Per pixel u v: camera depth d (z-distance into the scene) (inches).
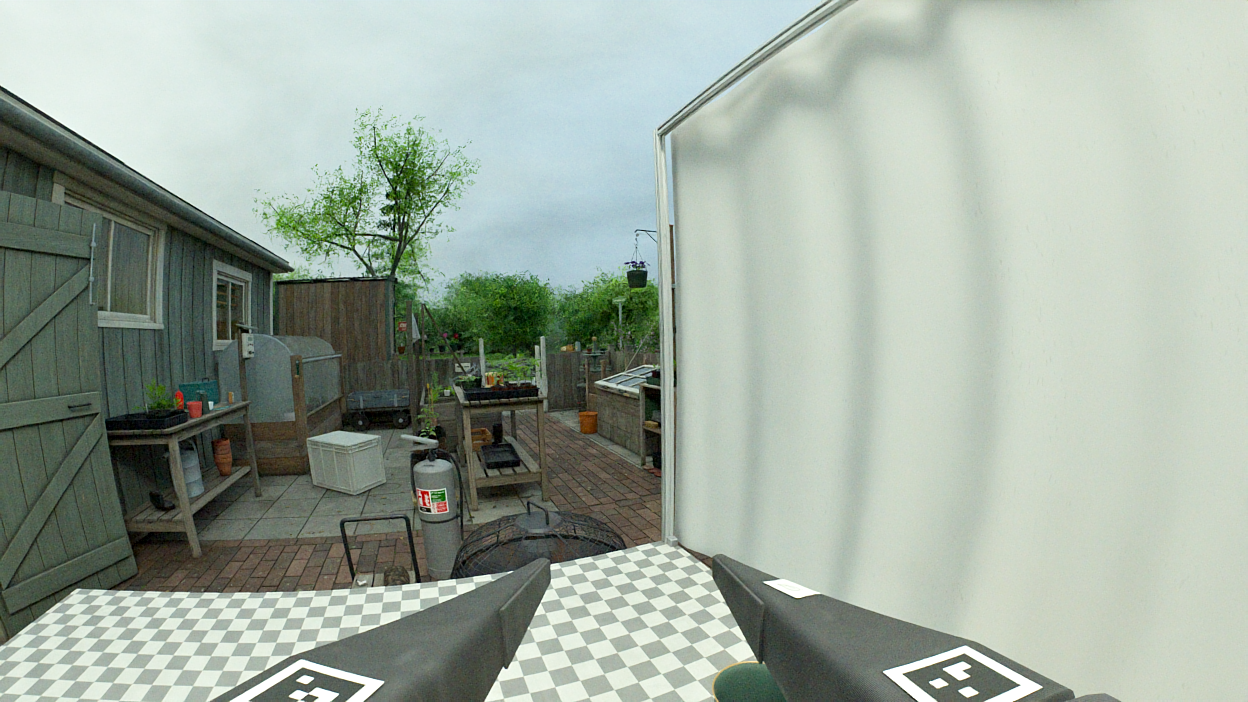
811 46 19.16
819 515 21.56
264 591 60.22
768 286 24.72
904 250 16.04
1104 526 8.60
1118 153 7.60
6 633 22.73
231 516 88.96
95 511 44.67
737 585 4.90
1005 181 11.21
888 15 14.24
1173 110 5.56
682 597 26.36
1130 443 8.08
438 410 171.55
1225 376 5.25
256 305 157.52
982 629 11.82
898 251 16.28
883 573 16.98
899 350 16.60
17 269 30.99
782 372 23.79
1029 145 10.20
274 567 69.41
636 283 155.38
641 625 23.43
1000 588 11.56
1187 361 6.31
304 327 215.41
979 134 11.81
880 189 16.67
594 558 32.35
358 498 115.68
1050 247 10.27
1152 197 6.85
